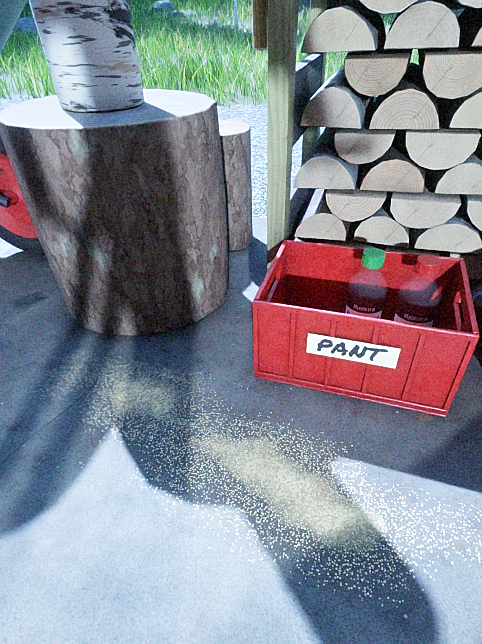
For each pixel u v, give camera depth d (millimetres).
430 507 541
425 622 445
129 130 613
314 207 838
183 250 759
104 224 688
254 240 1171
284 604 461
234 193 1026
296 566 491
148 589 478
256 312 647
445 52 616
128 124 610
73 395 721
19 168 675
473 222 720
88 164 630
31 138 621
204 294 851
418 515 534
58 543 523
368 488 564
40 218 717
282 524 530
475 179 688
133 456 618
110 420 674
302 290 847
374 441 623
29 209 752
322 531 520
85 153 620
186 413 679
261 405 687
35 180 669
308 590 471
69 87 659
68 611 465
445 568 485
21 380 756
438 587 470
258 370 728
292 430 644
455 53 601
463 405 672
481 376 722
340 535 515
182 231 737
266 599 466
